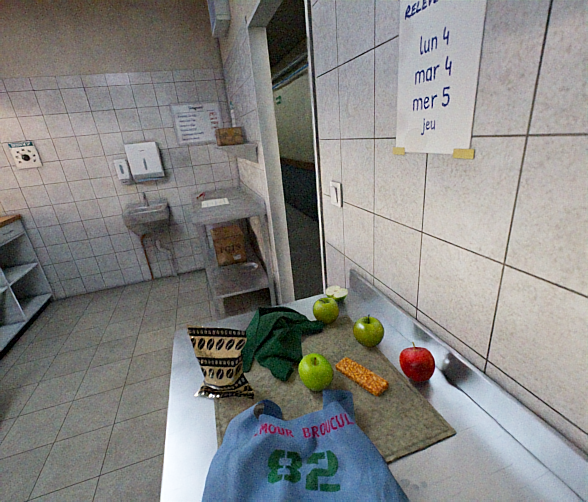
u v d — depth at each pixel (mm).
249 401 662
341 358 757
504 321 525
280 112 5841
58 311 3056
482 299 560
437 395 635
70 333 2657
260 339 806
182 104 3050
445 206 601
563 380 449
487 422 569
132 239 3345
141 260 3449
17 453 1622
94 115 2876
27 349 2499
